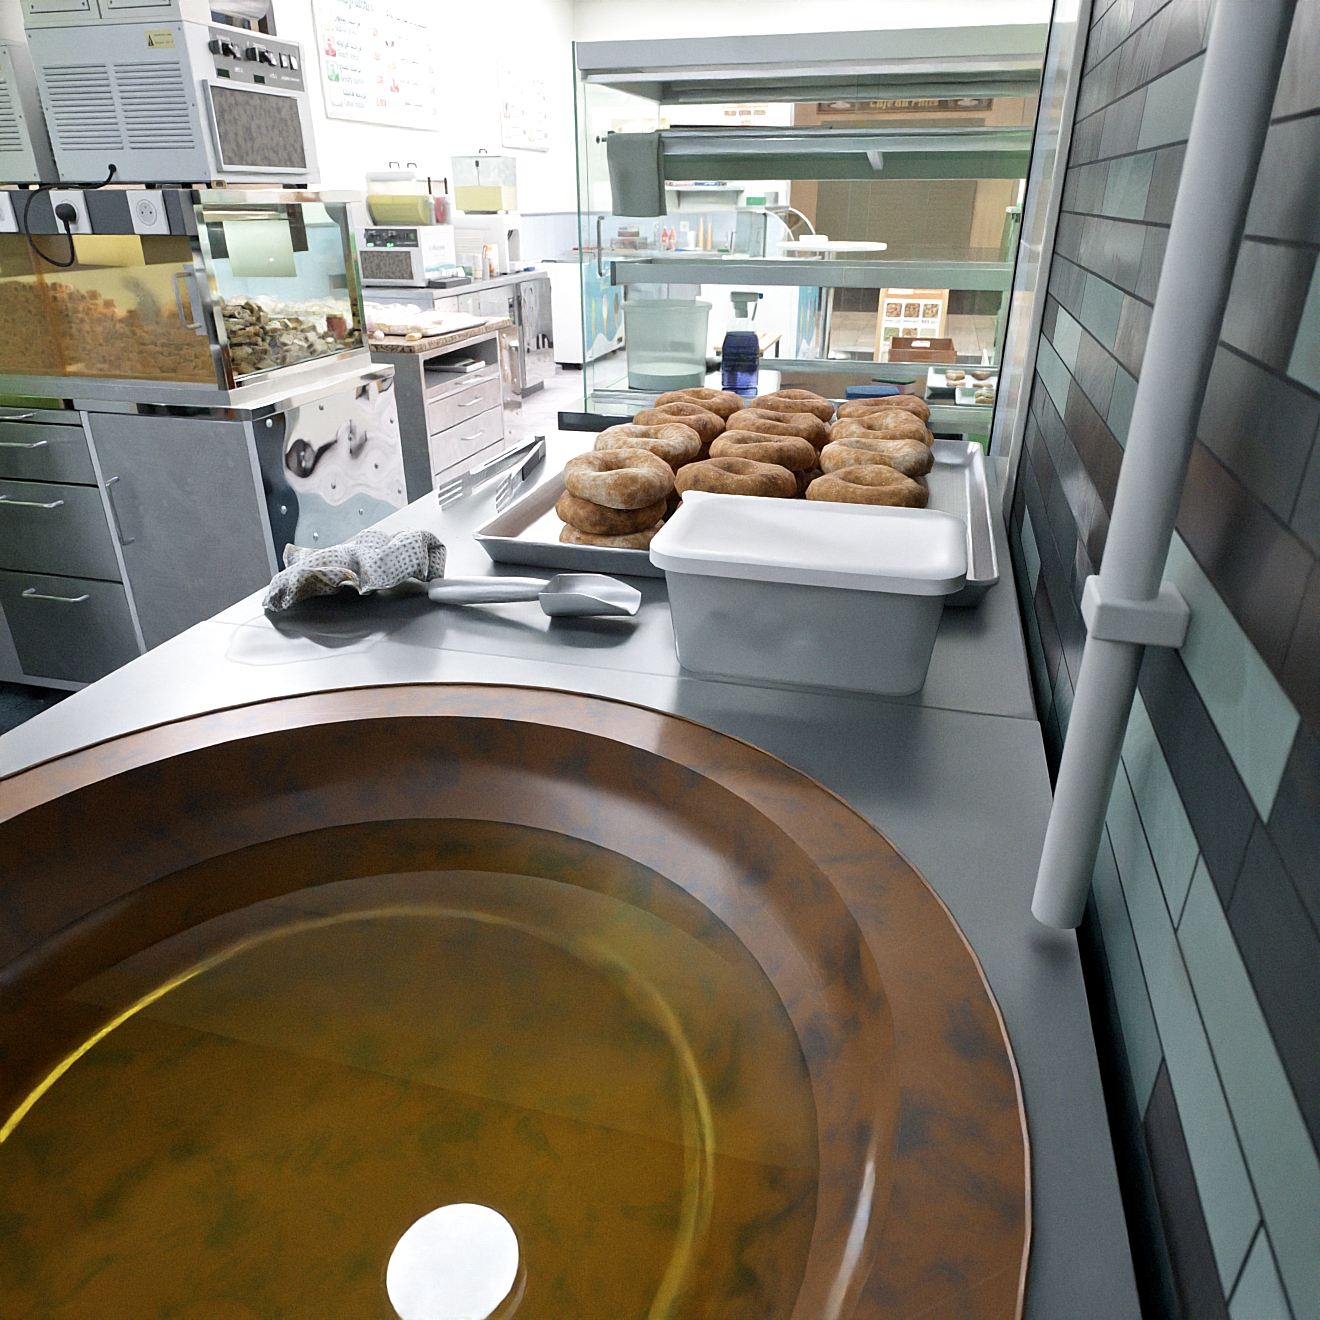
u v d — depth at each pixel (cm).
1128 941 39.1
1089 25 85.5
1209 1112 28.3
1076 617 59.0
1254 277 32.8
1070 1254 30.9
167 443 232.4
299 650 72.0
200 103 212.9
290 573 78.4
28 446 238.5
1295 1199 22.4
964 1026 39.0
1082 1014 39.9
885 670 64.1
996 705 64.1
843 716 62.8
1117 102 65.7
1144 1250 32.7
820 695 65.4
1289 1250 22.4
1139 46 59.7
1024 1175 33.1
